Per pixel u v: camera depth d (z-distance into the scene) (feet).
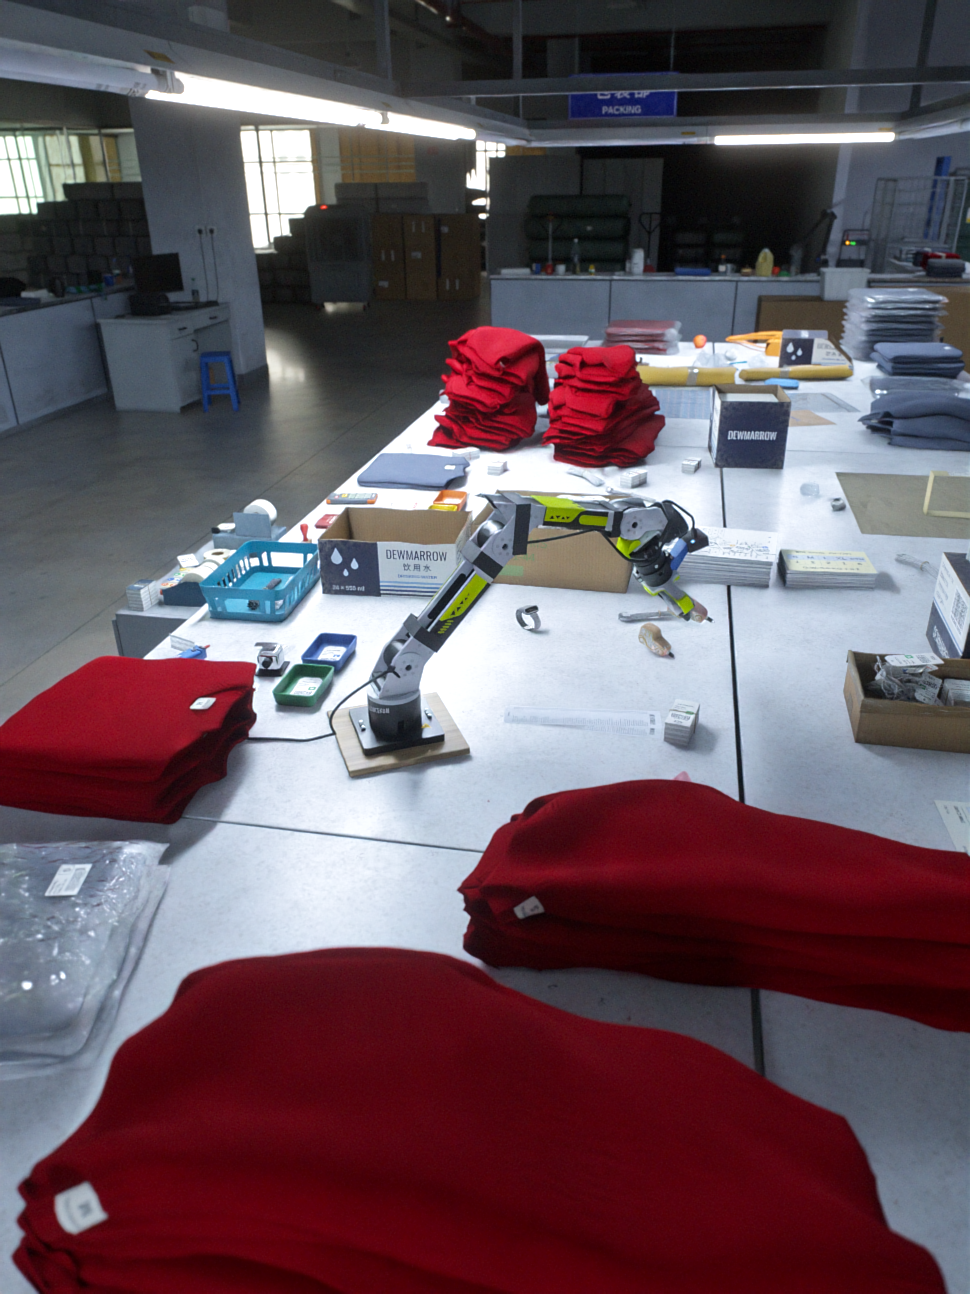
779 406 10.170
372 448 22.963
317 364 33.331
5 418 24.403
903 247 36.387
